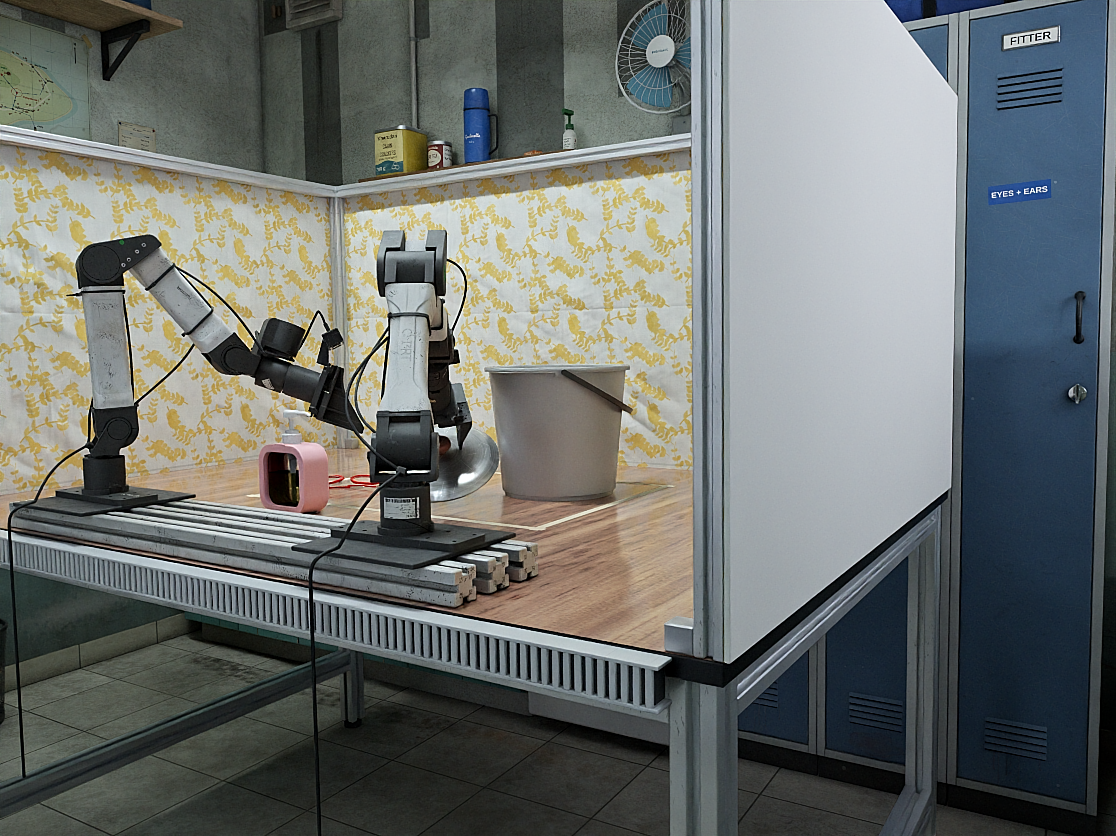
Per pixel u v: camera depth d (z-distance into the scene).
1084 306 1.901
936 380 1.590
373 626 1.002
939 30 2.008
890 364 1.294
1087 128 1.876
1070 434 1.931
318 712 2.732
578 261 2.160
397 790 2.244
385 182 2.432
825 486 1.039
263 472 1.590
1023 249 1.952
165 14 3.371
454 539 1.080
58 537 1.407
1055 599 1.968
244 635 3.319
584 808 2.143
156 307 2.115
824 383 1.025
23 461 1.872
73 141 1.912
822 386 1.019
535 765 2.366
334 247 2.561
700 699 0.836
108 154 1.977
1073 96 1.885
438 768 2.357
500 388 1.675
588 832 2.037
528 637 0.899
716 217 0.785
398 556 1.041
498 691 2.733
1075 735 1.966
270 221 2.385
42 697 2.886
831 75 1.017
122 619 3.282
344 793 2.233
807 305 0.966
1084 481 1.924
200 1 3.498
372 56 3.435
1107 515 2.296
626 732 2.432
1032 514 1.979
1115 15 1.838
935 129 1.523
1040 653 1.990
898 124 1.296
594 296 2.143
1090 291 1.894
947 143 1.618
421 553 1.054
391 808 2.157
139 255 1.453
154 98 3.341
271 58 3.712
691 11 0.784
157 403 2.124
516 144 3.130
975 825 2.041
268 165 3.765
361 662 2.626
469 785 2.264
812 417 0.991
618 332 2.115
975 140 1.986
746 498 0.829
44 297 1.899
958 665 2.087
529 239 2.231
